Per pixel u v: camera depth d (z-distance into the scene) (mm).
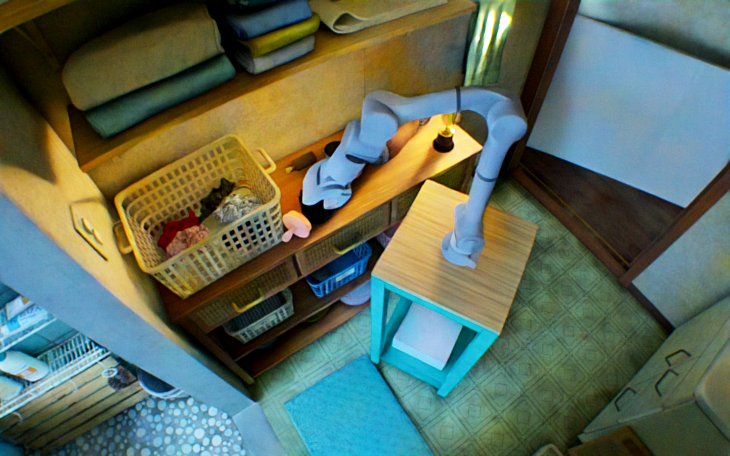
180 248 1029
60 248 560
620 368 1687
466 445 1546
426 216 1129
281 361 1745
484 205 881
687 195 1991
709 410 875
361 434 1567
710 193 1294
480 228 945
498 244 1078
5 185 460
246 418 1607
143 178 1007
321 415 1608
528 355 1741
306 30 771
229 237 953
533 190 2246
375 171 1267
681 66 1687
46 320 1146
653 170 2014
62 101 761
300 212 1186
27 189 527
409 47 1267
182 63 667
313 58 821
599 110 1988
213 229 1153
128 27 689
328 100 1245
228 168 1208
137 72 633
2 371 1166
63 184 708
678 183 1983
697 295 1534
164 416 1608
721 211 1288
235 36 757
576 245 2046
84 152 690
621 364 1697
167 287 1057
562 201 2200
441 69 1440
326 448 1538
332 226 1158
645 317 1816
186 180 1093
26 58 655
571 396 1633
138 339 849
